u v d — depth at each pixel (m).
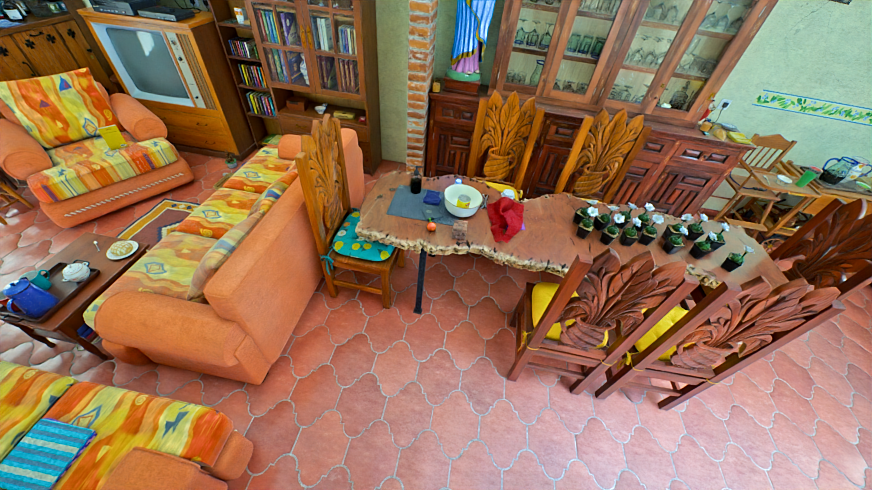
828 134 2.800
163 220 2.740
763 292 1.197
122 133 2.806
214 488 1.397
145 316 1.510
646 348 1.619
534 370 2.122
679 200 3.059
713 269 1.817
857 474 1.839
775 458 1.867
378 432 1.786
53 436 1.228
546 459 1.767
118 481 1.036
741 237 2.051
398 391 1.952
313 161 1.670
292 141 2.727
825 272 1.769
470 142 2.992
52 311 1.632
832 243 1.758
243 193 2.377
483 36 2.493
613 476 1.737
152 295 1.616
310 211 1.781
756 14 2.143
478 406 1.931
